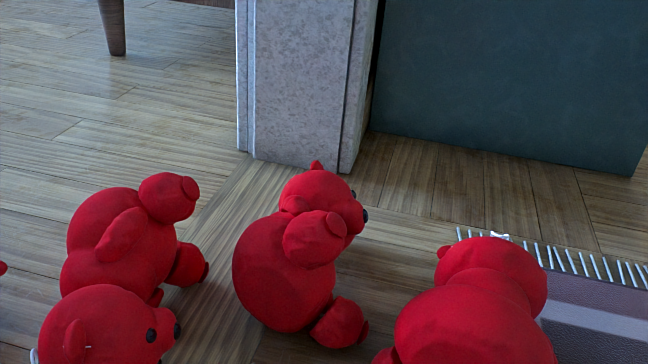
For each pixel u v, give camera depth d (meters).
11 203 0.533
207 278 0.459
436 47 0.658
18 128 0.670
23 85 0.786
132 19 1.127
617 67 0.616
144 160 0.625
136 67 0.885
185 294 0.441
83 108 0.734
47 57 0.894
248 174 0.614
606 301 0.466
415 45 0.664
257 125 0.621
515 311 0.310
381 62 0.686
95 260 0.353
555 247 0.533
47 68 0.852
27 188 0.558
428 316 0.313
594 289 0.479
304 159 0.628
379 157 0.676
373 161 0.666
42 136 0.657
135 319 0.317
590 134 0.665
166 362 0.381
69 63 0.878
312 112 0.593
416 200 0.595
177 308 0.427
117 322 0.309
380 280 0.475
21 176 0.576
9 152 0.618
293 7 0.537
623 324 0.443
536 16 0.611
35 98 0.751
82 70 0.855
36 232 0.497
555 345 0.417
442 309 0.311
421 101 0.700
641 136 0.650
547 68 0.637
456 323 0.302
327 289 0.382
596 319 0.446
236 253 0.380
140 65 0.895
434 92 0.689
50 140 0.650
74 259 0.356
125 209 0.368
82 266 0.349
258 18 0.552
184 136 0.685
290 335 0.412
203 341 0.400
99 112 0.727
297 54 0.562
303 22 0.542
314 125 0.601
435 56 0.664
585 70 0.627
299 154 0.627
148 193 0.369
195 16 1.185
